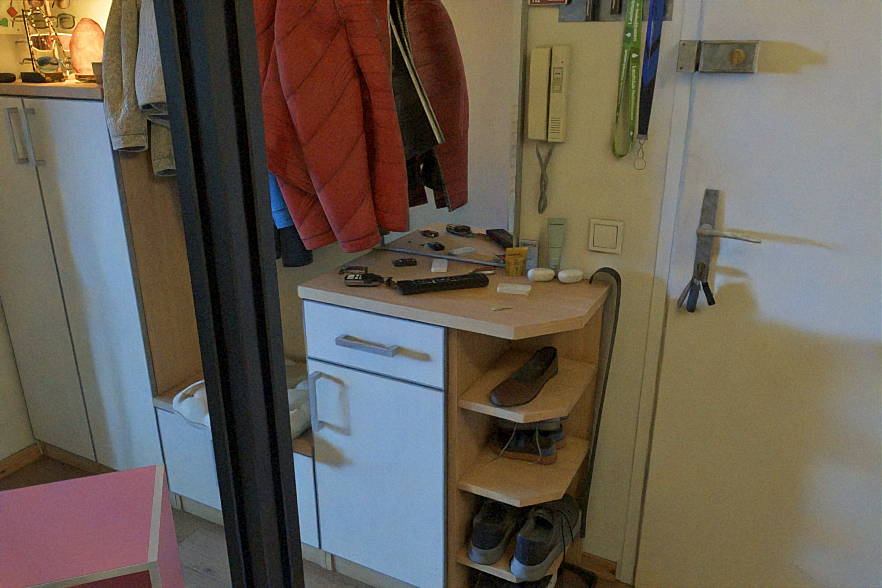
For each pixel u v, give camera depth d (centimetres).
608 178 162.8
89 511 100.9
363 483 180.2
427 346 156.8
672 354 166.9
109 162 186.7
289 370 213.4
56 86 185.7
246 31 40.1
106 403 223.3
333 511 189.0
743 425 164.4
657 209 159.8
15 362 242.3
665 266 162.7
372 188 168.4
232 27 39.8
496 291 163.9
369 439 174.3
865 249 141.2
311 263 210.4
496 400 155.9
